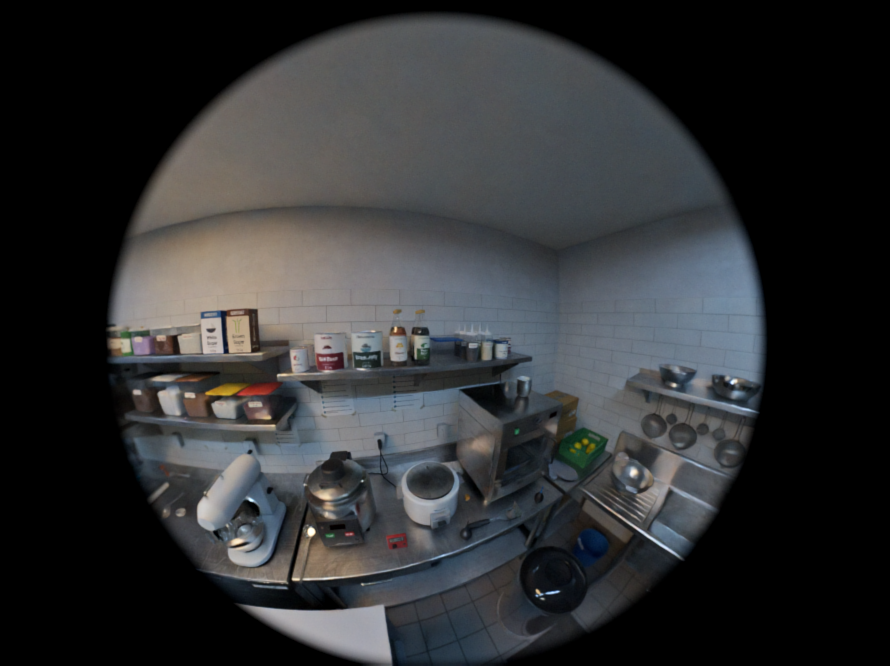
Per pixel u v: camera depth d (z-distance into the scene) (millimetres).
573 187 681
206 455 719
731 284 354
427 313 1180
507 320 1397
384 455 1143
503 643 353
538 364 1571
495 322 1360
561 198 794
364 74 240
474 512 784
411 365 925
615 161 436
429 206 1012
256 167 464
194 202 464
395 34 141
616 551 723
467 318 1278
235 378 808
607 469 900
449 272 1200
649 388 680
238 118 229
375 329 1084
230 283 749
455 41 164
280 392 919
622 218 802
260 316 843
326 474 636
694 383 567
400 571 488
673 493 512
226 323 605
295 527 576
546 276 1510
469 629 469
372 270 1040
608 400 1138
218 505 311
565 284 1511
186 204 444
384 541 608
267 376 885
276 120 302
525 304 1447
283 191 674
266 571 323
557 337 1632
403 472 1100
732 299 359
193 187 381
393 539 577
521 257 1393
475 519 739
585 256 1273
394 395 1160
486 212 1058
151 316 521
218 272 709
